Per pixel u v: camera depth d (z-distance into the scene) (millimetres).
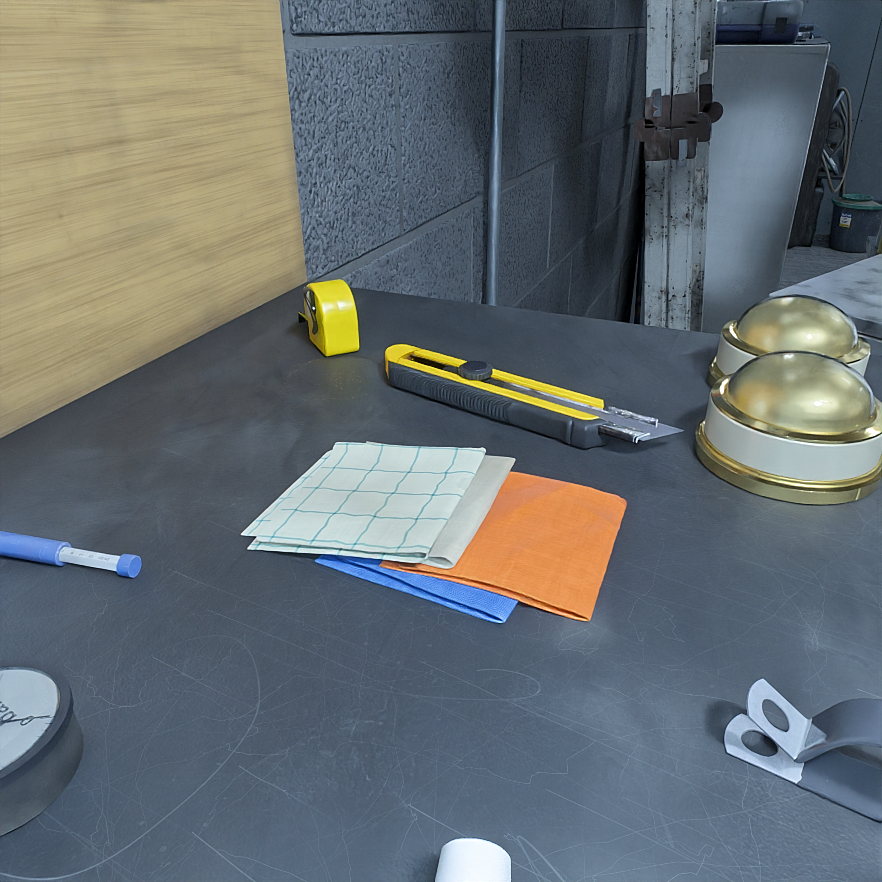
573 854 223
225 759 253
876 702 233
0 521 376
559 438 442
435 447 403
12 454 436
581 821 232
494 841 226
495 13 1042
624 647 297
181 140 545
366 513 357
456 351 570
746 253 2458
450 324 622
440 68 966
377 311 652
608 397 497
